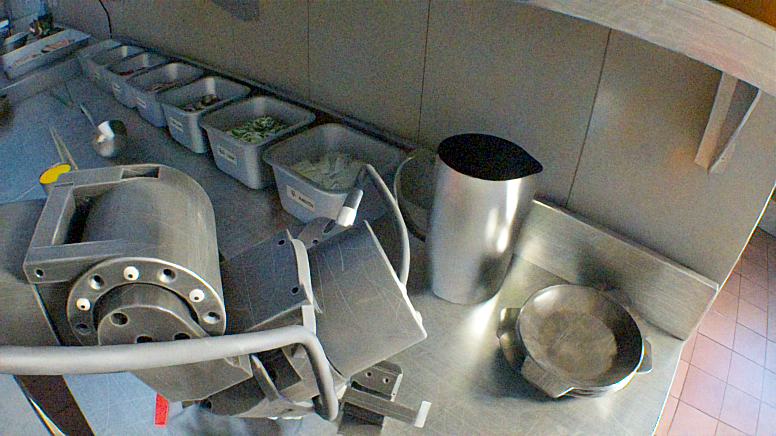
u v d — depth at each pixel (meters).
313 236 0.292
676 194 0.479
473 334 0.534
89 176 0.153
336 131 0.738
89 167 0.794
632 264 0.533
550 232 0.598
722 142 0.362
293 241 0.193
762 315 1.647
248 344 0.132
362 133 0.717
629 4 0.206
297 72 0.820
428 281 0.587
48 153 0.840
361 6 0.657
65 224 0.136
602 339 0.501
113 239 0.128
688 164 0.454
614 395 0.458
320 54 0.761
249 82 0.892
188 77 0.995
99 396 0.409
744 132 0.390
